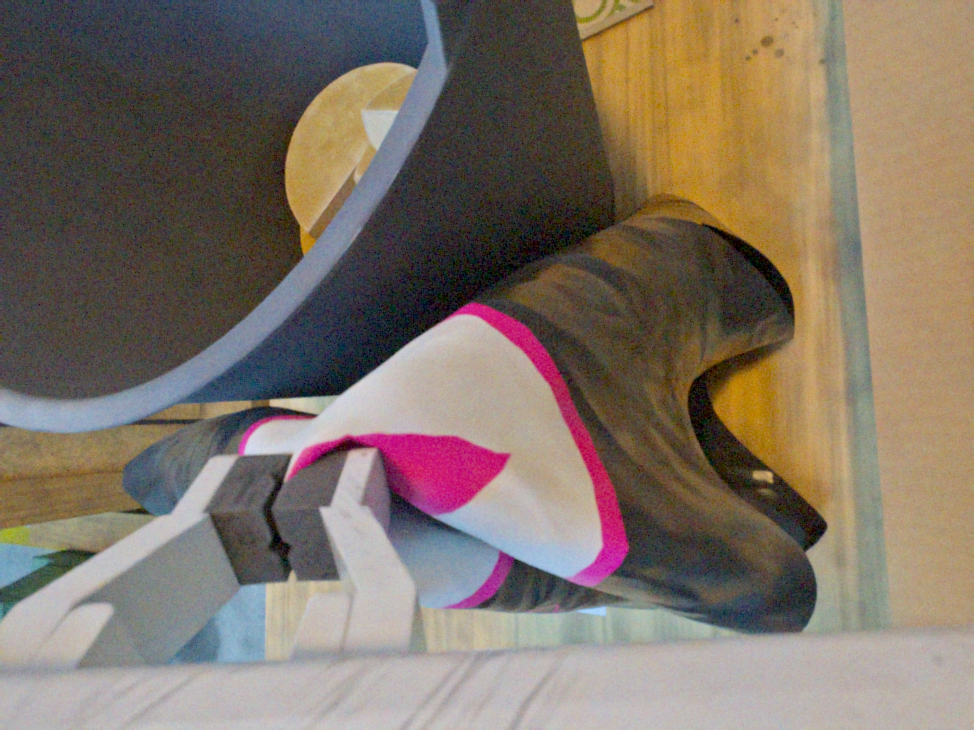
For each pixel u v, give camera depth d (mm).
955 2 211
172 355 263
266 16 329
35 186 263
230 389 168
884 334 226
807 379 313
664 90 358
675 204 267
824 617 301
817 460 308
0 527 1069
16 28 254
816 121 321
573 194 235
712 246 234
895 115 226
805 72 326
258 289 371
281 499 85
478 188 158
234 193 369
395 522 133
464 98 131
